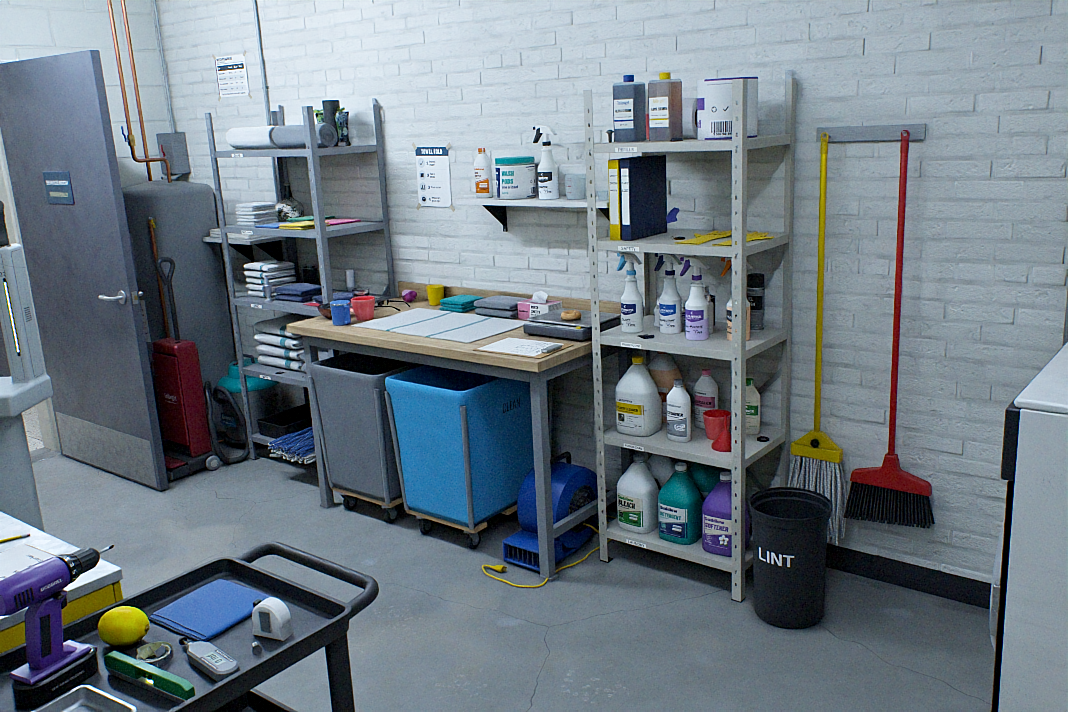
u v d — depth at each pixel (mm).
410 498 4073
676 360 3905
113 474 5087
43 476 5113
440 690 3013
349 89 4732
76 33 5287
